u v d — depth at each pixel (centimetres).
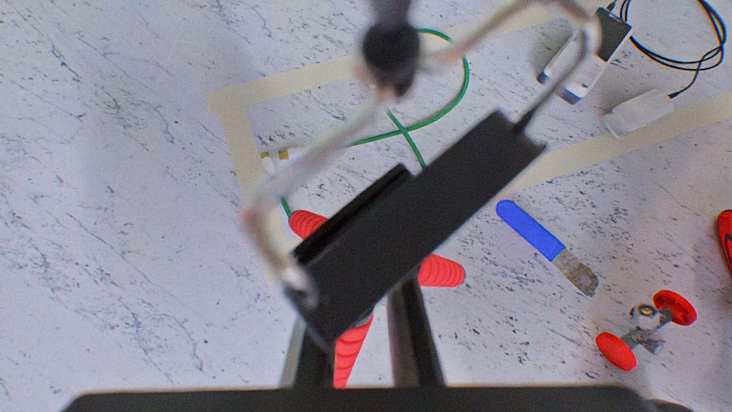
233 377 37.5
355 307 6.0
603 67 47.1
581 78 46.4
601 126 48.2
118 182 42.2
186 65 46.8
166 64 46.7
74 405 6.6
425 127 46.6
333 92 47.1
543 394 6.6
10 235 39.9
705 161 47.7
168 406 6.5
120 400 6.6
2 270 38.9
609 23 49.0
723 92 50.8
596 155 47.0
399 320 10.1
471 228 43.3
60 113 44.0
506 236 43.3
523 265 42.5
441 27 50.9
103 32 47.4
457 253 42.4
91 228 40.6
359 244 6.3
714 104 50.1
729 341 41.7
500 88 48.8
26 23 47.0
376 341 39.3
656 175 46.7
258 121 45.4
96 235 40.5
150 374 37.1
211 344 38.2
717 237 45.0
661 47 52.2
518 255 42.8
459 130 46.8
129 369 37.1
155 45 47.3
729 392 40.2
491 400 6.5
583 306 41.7
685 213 45.6
